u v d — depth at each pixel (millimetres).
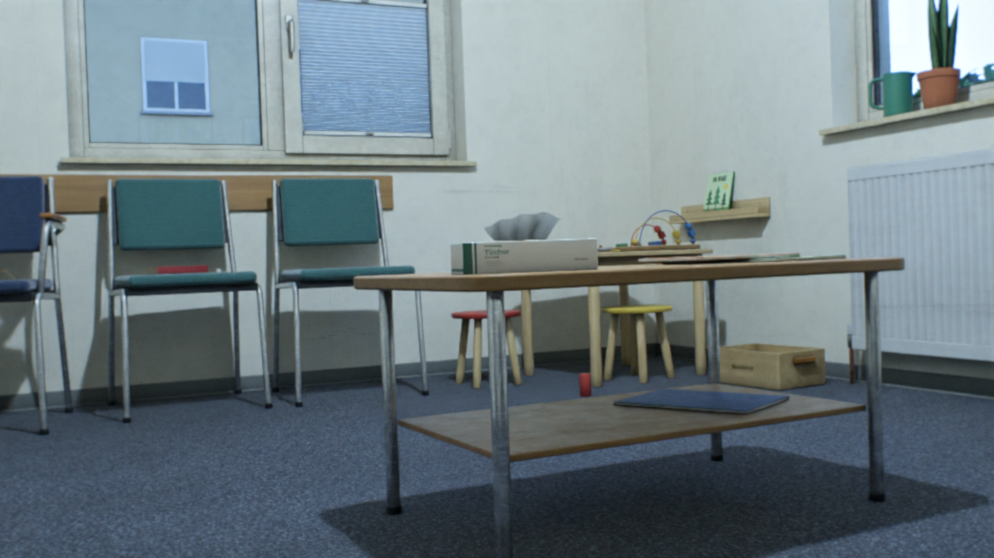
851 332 3408
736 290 4083
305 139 4044
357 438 2701
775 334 3871
